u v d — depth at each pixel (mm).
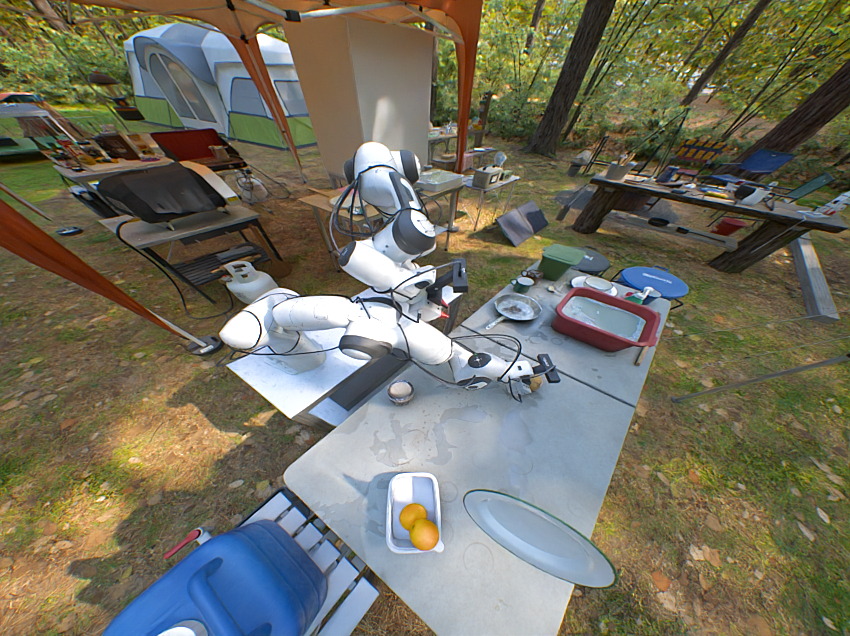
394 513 652
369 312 578
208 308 2074
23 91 8773
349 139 2050
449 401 880
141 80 6428
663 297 1422
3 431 1352
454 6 1538
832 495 1317
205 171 1632
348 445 763
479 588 565
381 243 520
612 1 4372
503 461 752
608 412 878
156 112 6793
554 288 1376
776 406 1674
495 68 11203
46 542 1058
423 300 569
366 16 2070
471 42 1768
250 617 451
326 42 1592
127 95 9647
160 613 443
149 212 1478
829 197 5112
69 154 2182
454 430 810
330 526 629
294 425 1443
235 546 531
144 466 1268
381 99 1885
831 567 1117
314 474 706
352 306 578
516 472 733
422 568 583
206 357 1739
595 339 1043
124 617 451
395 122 2091
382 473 715
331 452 748
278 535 651
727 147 4323
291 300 590
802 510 1265
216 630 394
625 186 2703
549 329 1152
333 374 920
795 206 2436
